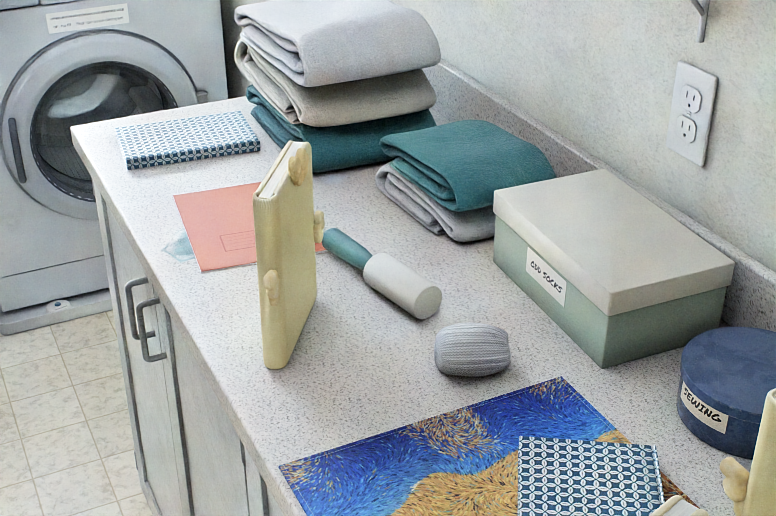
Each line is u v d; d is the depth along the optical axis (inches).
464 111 68.72
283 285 45.22
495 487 40.31
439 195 55.96
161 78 108.25
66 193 109.53
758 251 48.92
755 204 48.41
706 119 49.79
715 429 41.96
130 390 79.29
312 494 39.98
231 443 51.04
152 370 69.43
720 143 49.59
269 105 67.75
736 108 48.13
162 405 67.20
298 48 60.55
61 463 94.90
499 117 64.86
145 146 65.86
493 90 67.36
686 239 48.78
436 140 59.11
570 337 49.02
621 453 40.99
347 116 62.78
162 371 64.32
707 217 51.59
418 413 44.33
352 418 44.05
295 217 46.21
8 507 90.11
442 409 44.56
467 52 69.28
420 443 42.50
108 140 68.25
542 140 61.04
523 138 62.87
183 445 64.21
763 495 32.88
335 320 50.34
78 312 114.49
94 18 104.19
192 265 54.72
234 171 64.31
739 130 48.27
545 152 61.04
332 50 60.84
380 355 47.90
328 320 50.34
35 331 112.88
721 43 48.06
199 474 62.34
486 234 56.55
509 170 56.19
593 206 51.59
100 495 91.37
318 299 51.93
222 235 57.23
